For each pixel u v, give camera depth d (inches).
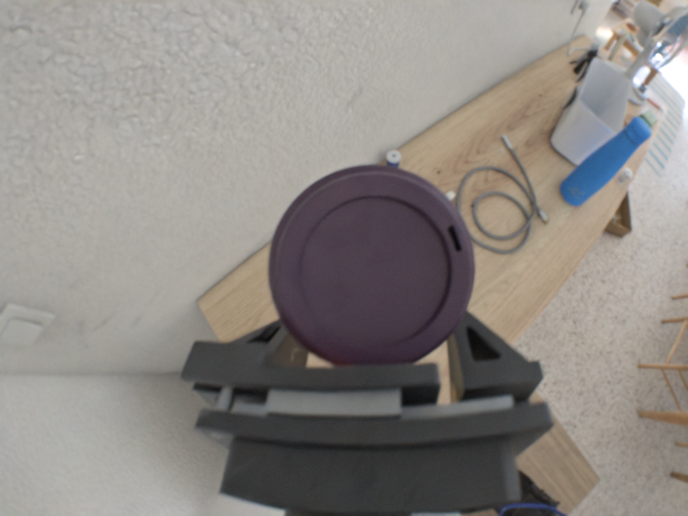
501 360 4.02
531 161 23.31
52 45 4.60
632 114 24.69
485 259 21.10
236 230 18.76
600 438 41.07
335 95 14.75
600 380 44.93
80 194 8.92
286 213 4.58
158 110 9.03
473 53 19.08
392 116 19.95
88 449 13.38
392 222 4.35
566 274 20.15
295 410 3.17
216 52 8.76
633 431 39.88
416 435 2.64
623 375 44.31
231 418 3.07
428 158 23.96
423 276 4.39
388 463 2.59
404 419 2.80
